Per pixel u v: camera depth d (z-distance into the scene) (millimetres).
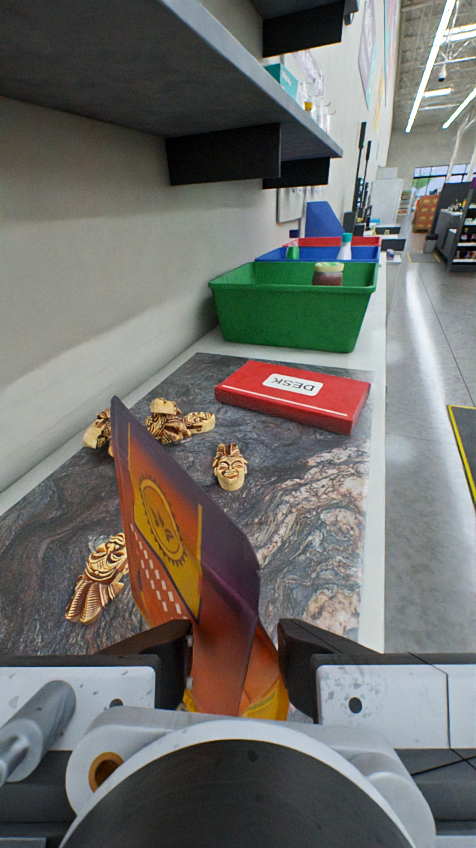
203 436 534
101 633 292
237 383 621
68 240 491
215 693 137
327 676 69
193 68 327
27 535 386
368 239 1528
